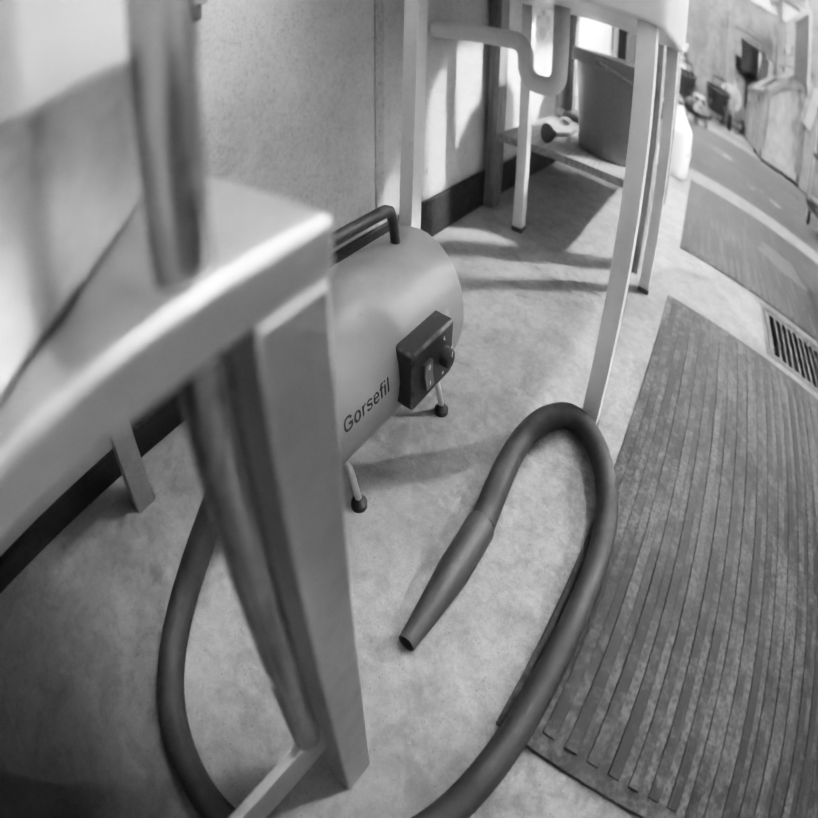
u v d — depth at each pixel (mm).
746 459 687
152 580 557
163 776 382
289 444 179
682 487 655
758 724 364
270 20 648
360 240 1022
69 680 429
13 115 85
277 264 144
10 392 93
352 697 316
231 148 690
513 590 568
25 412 88
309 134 817
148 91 95
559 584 569
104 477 647
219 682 474
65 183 105
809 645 405
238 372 168
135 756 389
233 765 408
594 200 1577
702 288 1168
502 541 620
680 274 1214
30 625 463
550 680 440
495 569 591
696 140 3408
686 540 585
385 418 648
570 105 1795
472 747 435
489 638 525
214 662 491
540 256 1206
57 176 99
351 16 783
